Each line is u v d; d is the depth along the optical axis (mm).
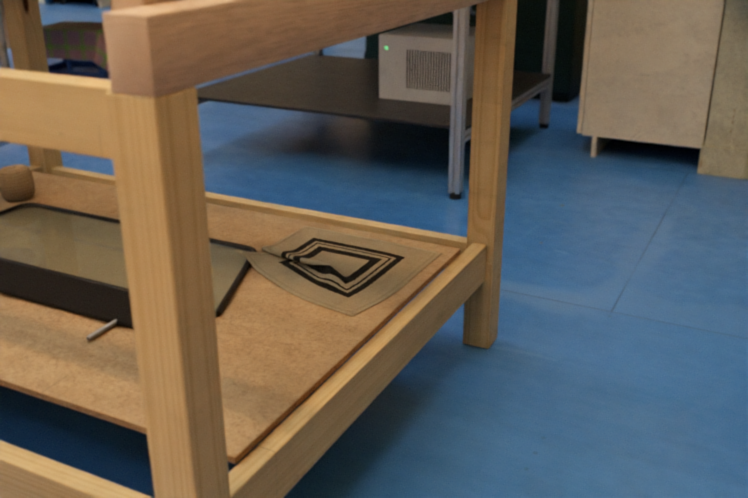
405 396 1640
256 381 1213
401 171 3001
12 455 1089
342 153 3218
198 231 829
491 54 1582
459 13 2504
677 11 2852
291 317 1399
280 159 3146
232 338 1332
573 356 1781
